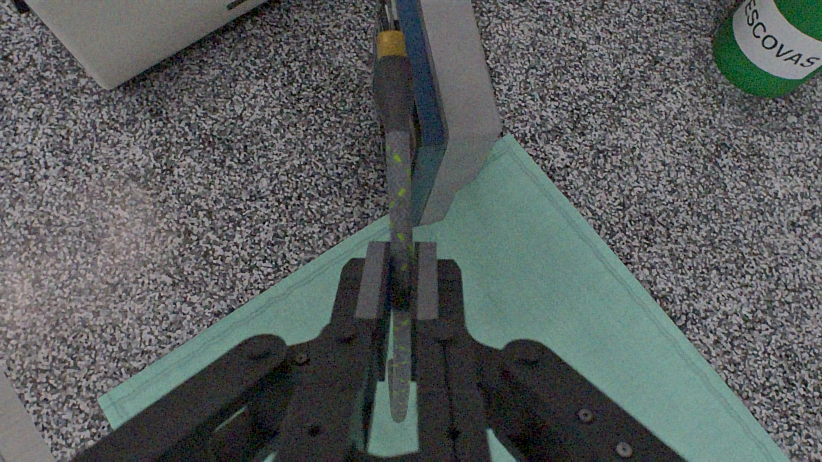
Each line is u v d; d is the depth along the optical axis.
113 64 0.317
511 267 0.333
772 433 0.316
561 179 0.352
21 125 0.340
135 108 0.348
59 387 0.299
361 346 0.120
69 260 0.319
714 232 0.349
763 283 0.341
